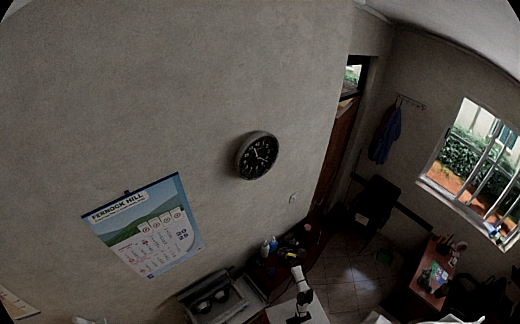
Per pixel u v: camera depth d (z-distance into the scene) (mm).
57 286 498
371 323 1274
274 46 706
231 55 618
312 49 843
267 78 773
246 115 807
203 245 1091
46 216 409
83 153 450
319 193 2057
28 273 360
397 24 1432
